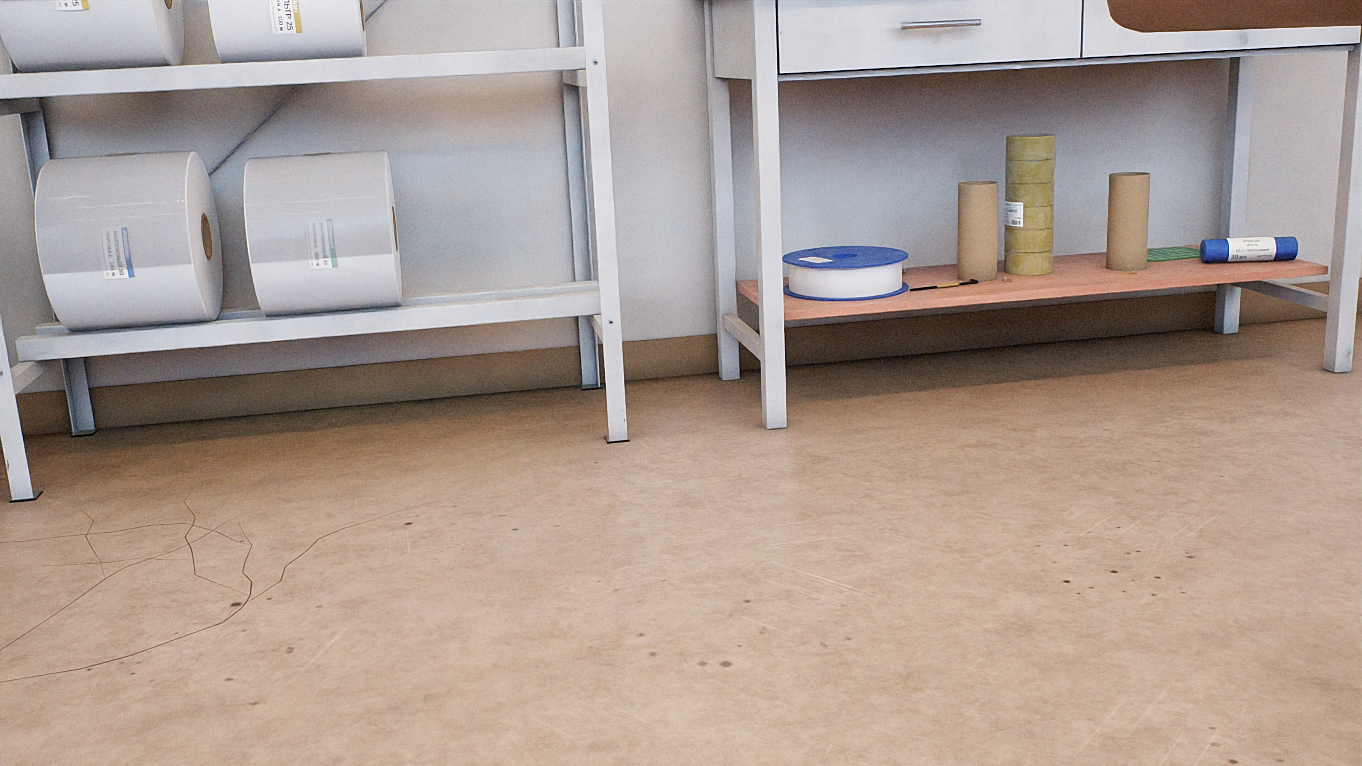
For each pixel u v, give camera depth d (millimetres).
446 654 1638
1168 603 1684
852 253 2714
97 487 2363
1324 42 2538
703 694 1506
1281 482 2100
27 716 1530
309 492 2280
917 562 1852
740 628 1671
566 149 2795
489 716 1479
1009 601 1712
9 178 2606
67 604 1848
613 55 2766
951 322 3048
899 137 2924
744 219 2904
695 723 1442
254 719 1498
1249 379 2707
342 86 2680
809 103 2868
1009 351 3039
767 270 2440
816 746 1384
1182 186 3080
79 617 1802
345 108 2692
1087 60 2478
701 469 2302
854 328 3007
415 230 2777
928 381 2811
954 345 3063
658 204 2860
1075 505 2043
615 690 1525
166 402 2761
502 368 2877
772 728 1424
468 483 2287
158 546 2056
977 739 1382
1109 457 2262
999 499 2085
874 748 1375
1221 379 2717
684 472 2290
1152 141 3039
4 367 2248
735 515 2070
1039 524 1972
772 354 2482
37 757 1437
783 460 2330
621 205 2845
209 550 2029
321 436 2617
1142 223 2734
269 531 2099
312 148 2699
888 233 2973
